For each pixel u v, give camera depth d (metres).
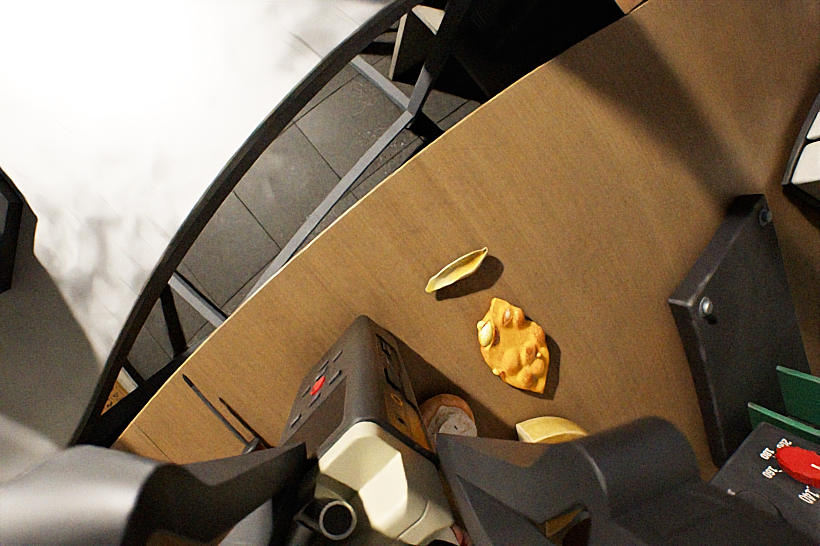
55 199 0.197
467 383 0.240
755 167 0.266
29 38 0.178
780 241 0.291
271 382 0.217
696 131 0.244
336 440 0.091
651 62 0.226
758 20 0.238
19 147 0.187
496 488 0.061
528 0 0.404
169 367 0.564
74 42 0.182
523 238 0.230
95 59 0.186
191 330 1.007
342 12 0.217
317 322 0.216
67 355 0.218
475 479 0.071
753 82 0.249
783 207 0.284
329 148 0.995
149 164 0.212
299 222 1.016
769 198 0.277
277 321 0.212
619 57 0.220
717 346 0.250
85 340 0.220
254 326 0.210
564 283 0.240
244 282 1.015
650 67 0.226
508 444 0.073
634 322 0.258
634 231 0.245
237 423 0.217
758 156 0.265
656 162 0.240
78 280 0.212
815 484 0.206
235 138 0.222
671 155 0.242
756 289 0.253
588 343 0.253
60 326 0.213
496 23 0.506
